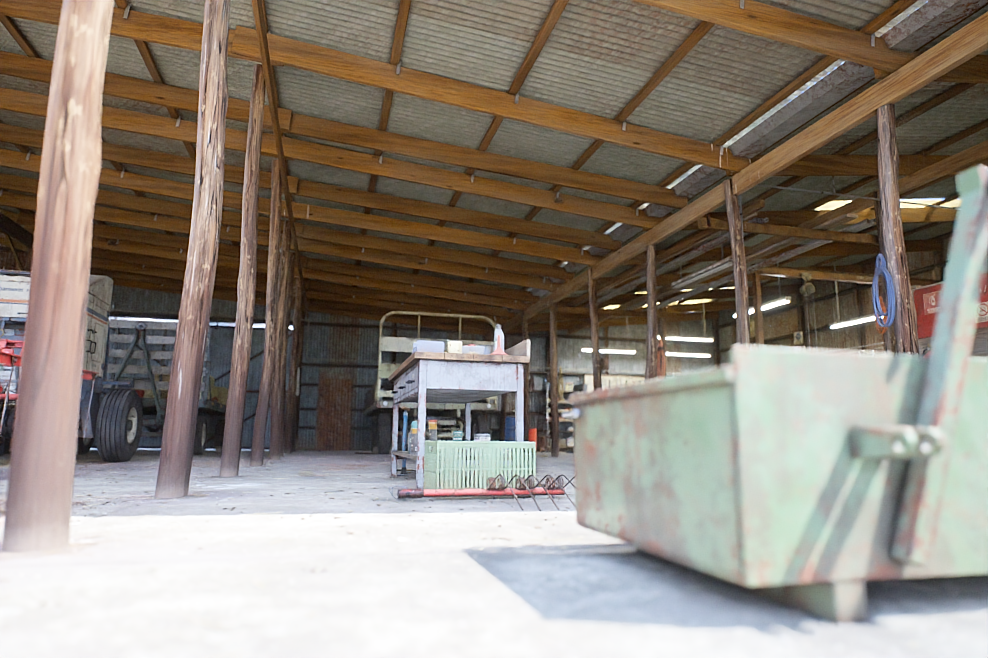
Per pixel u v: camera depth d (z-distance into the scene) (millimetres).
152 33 5251
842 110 5258
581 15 4924
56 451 1705
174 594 1233
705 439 1158
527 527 2228
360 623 1052
